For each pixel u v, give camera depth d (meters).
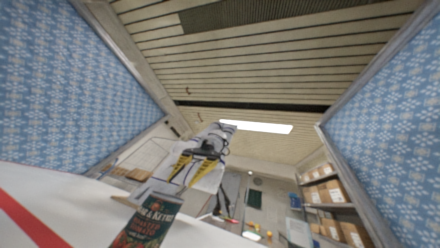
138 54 1.500
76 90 0.645
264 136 2.443
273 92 1.503
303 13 0.872
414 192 0.339
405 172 0.365
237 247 0.317
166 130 2.196
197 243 0.268
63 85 0.600
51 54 0.553
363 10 0.791
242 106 2.010
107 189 0.546
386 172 0.415
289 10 0.878
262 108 1.931
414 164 0.348
